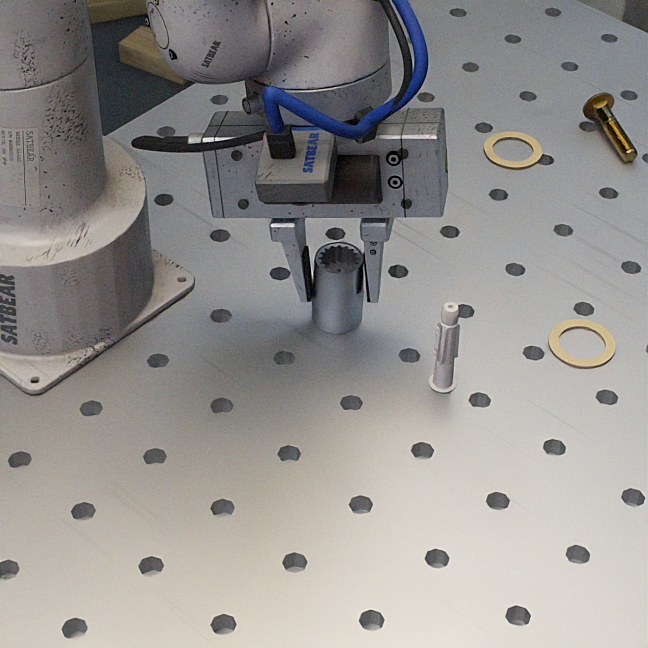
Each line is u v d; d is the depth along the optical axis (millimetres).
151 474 787
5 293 806
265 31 715
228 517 768
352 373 844
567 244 928
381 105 753
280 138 713
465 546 757
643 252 924
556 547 758
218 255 914
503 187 967
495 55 1077
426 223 940
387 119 796
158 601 729
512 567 748
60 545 753
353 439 808
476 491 783
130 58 2296
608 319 880
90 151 794
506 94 1042
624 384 842
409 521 768
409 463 796
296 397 830
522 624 738
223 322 888
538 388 838
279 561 748
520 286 899
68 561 746
